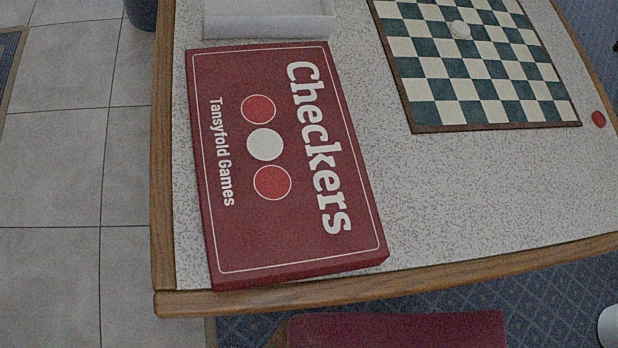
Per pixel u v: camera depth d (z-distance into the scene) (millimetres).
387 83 651
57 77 1414
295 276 483
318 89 578
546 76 724
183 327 1150
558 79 729
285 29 638
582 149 673
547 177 632
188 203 521
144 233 1244
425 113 632
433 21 724
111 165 1314
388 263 531
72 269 1155
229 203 491
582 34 2072
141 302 1157
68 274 1147
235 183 502
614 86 1941
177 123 564
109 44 1508
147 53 1516
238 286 474
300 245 484
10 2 1531
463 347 764
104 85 1431
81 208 1238
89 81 1428
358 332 751
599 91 752
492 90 679
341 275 515
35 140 1300
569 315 1346
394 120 623
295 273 471
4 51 1423
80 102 1388
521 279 1378
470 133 639
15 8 1520
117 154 1333
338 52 661
